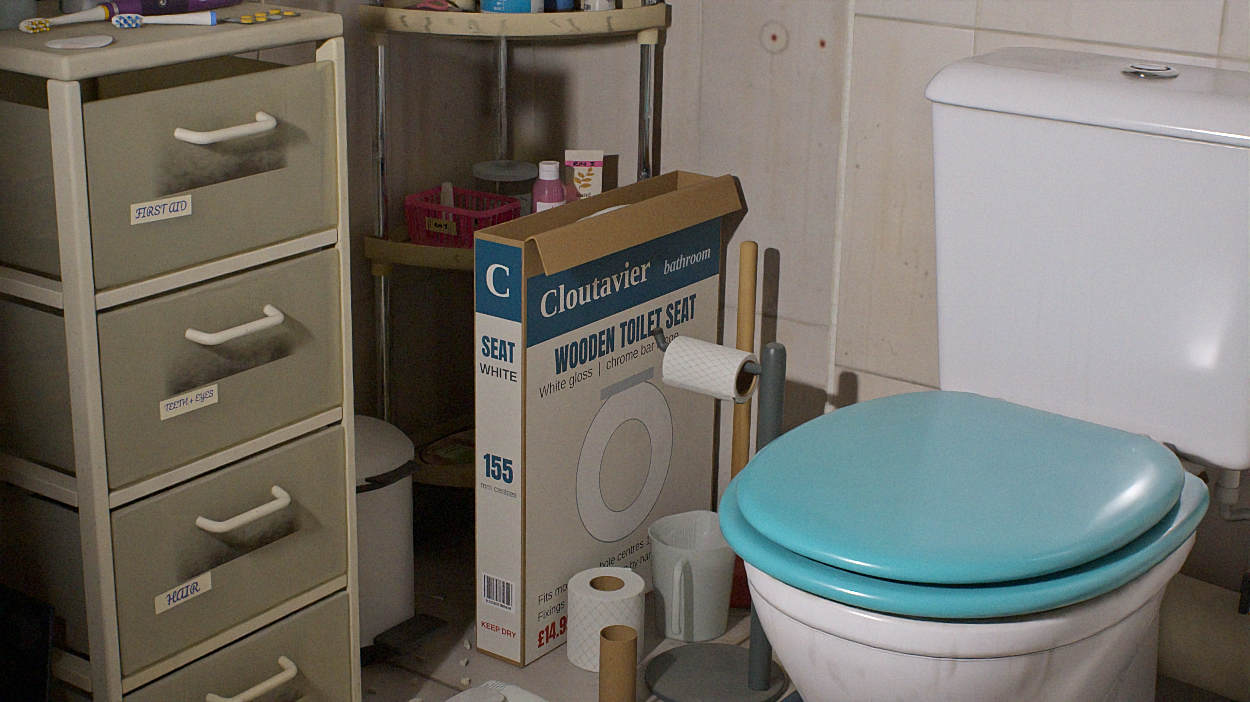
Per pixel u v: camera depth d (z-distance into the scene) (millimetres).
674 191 2377
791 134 2433
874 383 2310
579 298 2273
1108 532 1611
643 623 2344
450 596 2518
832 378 2342
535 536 2296
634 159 2587
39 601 1807
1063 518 1628
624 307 2355
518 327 2199
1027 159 1907
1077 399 1951
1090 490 1688
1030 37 2087
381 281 2513
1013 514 1633
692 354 2182
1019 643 1554
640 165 2524
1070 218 1898
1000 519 1622
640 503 2475
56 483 1758
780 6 2397
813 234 2451
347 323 1950
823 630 1592
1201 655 2014
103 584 1751
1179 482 1728
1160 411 1901
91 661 1789
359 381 2584
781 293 2501
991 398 1919
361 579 2290
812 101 2404
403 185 2578
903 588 1549
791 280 2487
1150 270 1865
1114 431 1835
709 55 2476
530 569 2302
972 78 1924
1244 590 1975
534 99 2663
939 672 1562
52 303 1690
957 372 2026
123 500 1753
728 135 2489
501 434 2255
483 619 2349
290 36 1805
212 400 1815
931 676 1565
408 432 2690
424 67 2565
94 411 1701
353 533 2023
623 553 2466
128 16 1739
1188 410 1883
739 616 2480
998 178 1932
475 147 2686
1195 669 2025
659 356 2442
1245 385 1844
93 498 1725
